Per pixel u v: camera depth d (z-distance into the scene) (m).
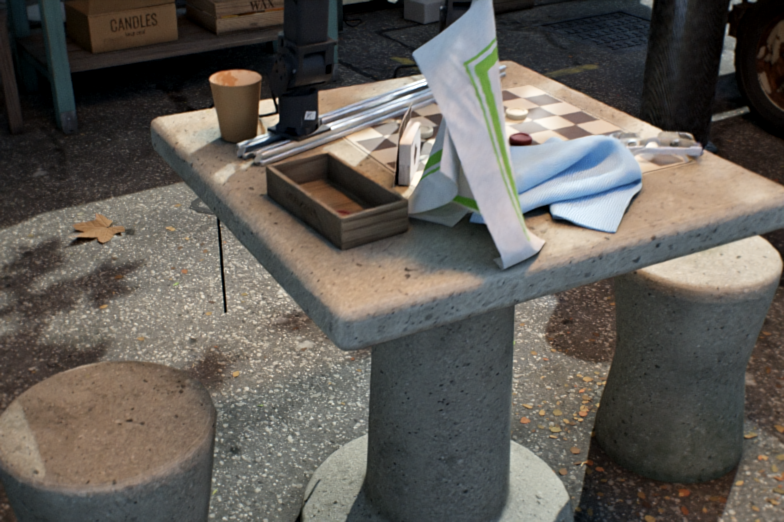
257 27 4.078
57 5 3.505
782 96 3.684
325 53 1.488
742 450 2.115
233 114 1.557
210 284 2.711
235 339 2.473
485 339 1.609
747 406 2.251
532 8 5.319
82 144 3.583
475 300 1.224
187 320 2.549
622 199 1.383
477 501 1.743
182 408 1.484
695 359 1.905
